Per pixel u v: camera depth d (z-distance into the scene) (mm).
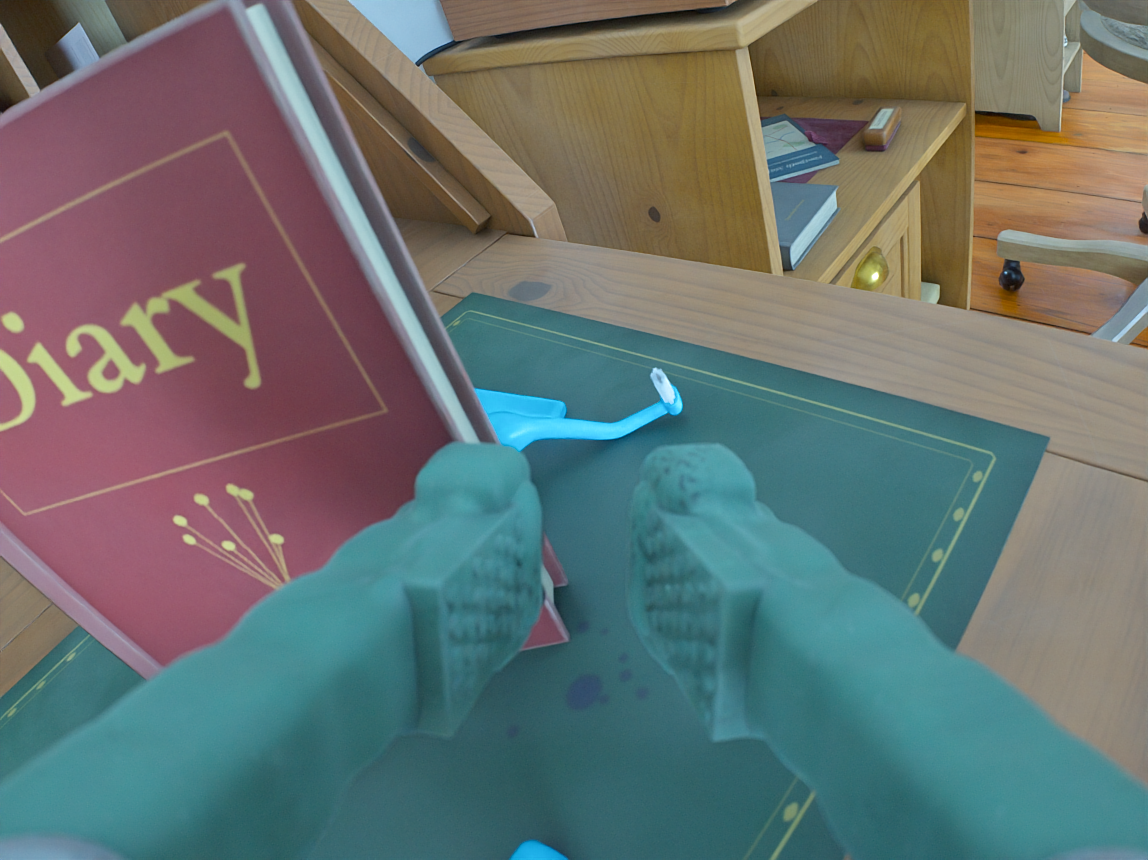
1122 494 158
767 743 143
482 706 169
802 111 1109
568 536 202
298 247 104
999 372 200
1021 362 200
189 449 130
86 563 151
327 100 107
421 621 83
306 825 62
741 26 501
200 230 101
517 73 688
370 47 351
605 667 168
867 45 1024
